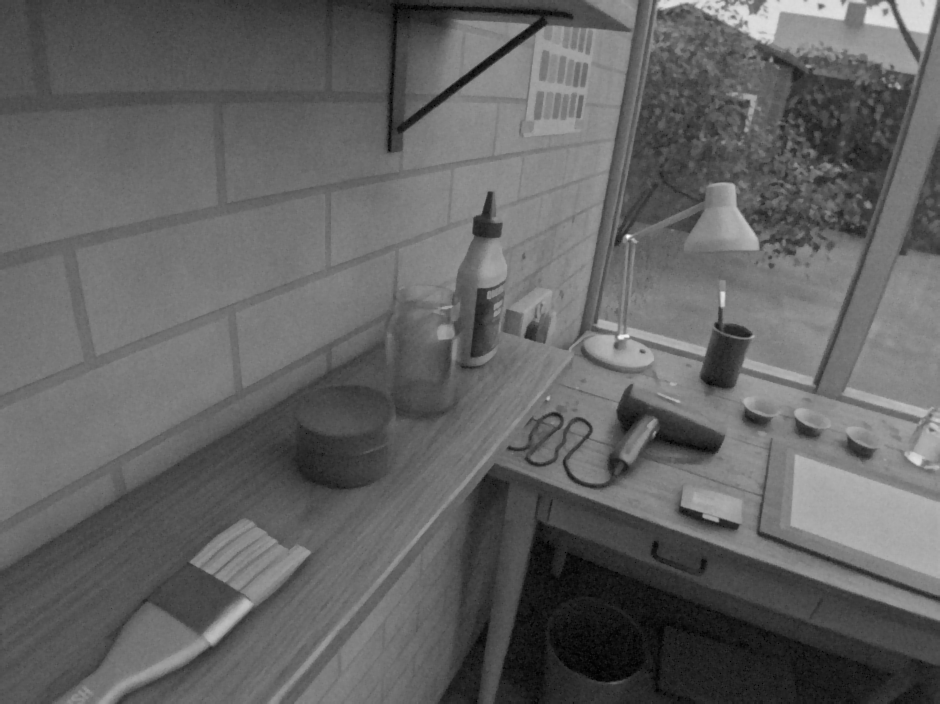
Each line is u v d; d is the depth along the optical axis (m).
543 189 0.969
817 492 0.914
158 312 0.360
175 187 0.345
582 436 1.033
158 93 0.315
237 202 0.394
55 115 0.266
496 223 0.536
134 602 0.294
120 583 0.304
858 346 1.247
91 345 0.322
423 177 0.610
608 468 0.949
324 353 0.539
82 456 0.334
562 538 1.672
